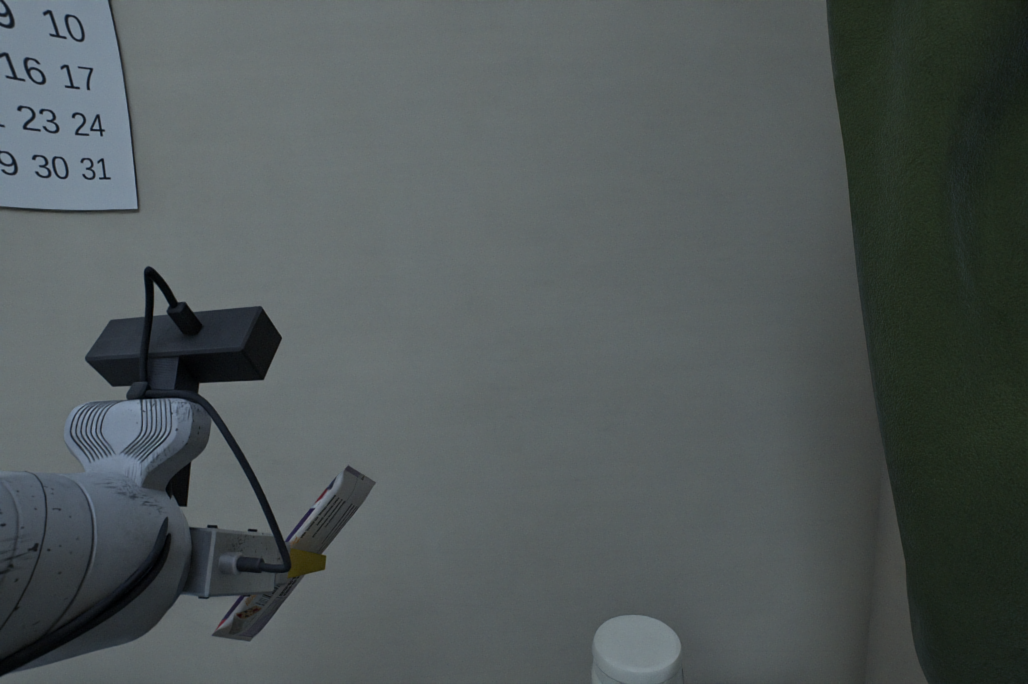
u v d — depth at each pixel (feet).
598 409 2.152
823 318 2.154
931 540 1.223
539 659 2.265
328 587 2.182
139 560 0.919
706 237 2.093
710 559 2.251
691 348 2.142
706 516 2.228
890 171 1.192
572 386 2.136
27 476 0.847
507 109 2.001
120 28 1.900
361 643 2.218
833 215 2.108
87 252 1.982
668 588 2.257
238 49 1.927
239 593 1.114
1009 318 1.106
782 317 2.145
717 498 2.221
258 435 2.096
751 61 2.024
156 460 0.996
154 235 1.988
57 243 1.974
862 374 2.191
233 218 1.997
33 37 1.889
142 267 1.999
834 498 2.248
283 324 2.052
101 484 0.925
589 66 1.997
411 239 2.038
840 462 2.230
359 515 2.154
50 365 2.024
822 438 2.214
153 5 1.896
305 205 2.005
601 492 2.193
